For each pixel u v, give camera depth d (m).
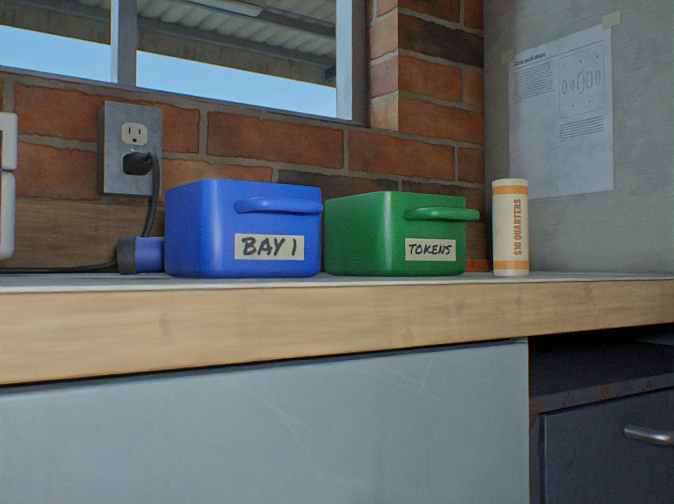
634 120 0.983
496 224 0.467
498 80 1.217
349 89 1.191
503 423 0.360
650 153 0.961
